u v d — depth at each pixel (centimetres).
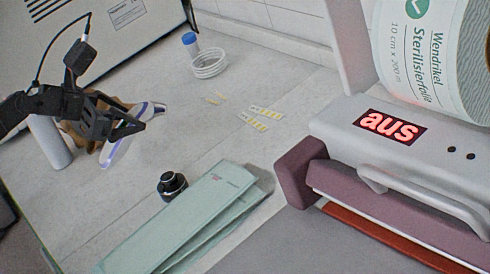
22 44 119.2
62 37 125.6
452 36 52.1
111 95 129.4
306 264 68.4
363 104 76.2
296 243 71.5
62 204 100.2
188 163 101.3
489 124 59.3
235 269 70.3
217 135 106.1
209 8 142.0
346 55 75.7
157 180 99.4
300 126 102.1
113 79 135.8
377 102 75.8
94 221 94.2
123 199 97.3
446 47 52.7
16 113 81.4
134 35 138.0
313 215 74.8
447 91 54.7
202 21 144.5
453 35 52.1
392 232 69.1
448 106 56.5
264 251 71.7
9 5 114.9
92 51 87.0
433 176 63.2
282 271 68.3
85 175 106.0
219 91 118.5
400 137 68.9
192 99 118.7
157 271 79.0
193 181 96.9
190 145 105.6
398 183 58.1
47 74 125.1
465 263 58.3
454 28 52.0
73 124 91.8
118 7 133.3
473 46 53.8
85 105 88.6
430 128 68.9
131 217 92.9
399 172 67.2
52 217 97.7
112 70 140.0
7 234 245.8
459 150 64.6
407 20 55.5
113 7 132.5
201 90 120.7
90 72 132.4
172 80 127.5
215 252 82.2
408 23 55.4
